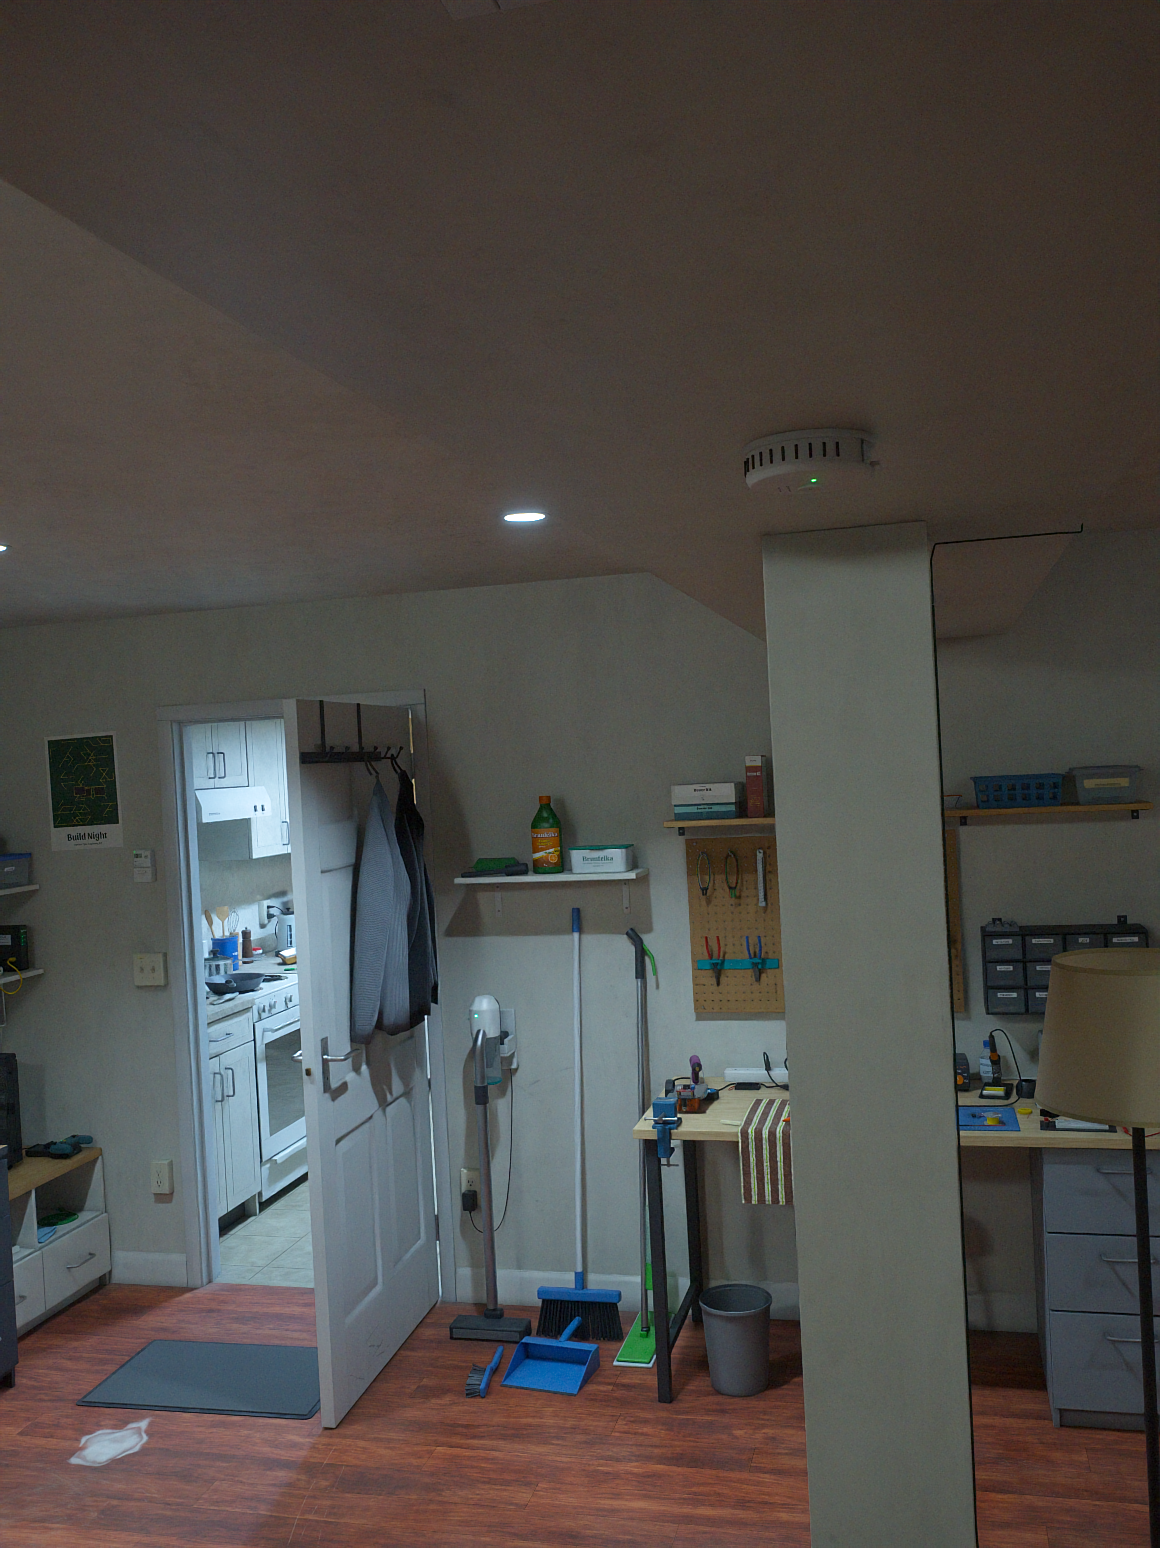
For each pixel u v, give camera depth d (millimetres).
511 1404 3824
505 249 844
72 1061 4950
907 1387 1982
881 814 1973
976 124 705
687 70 635
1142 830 4013
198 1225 4831
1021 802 3913
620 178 749
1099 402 1309
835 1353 2007
